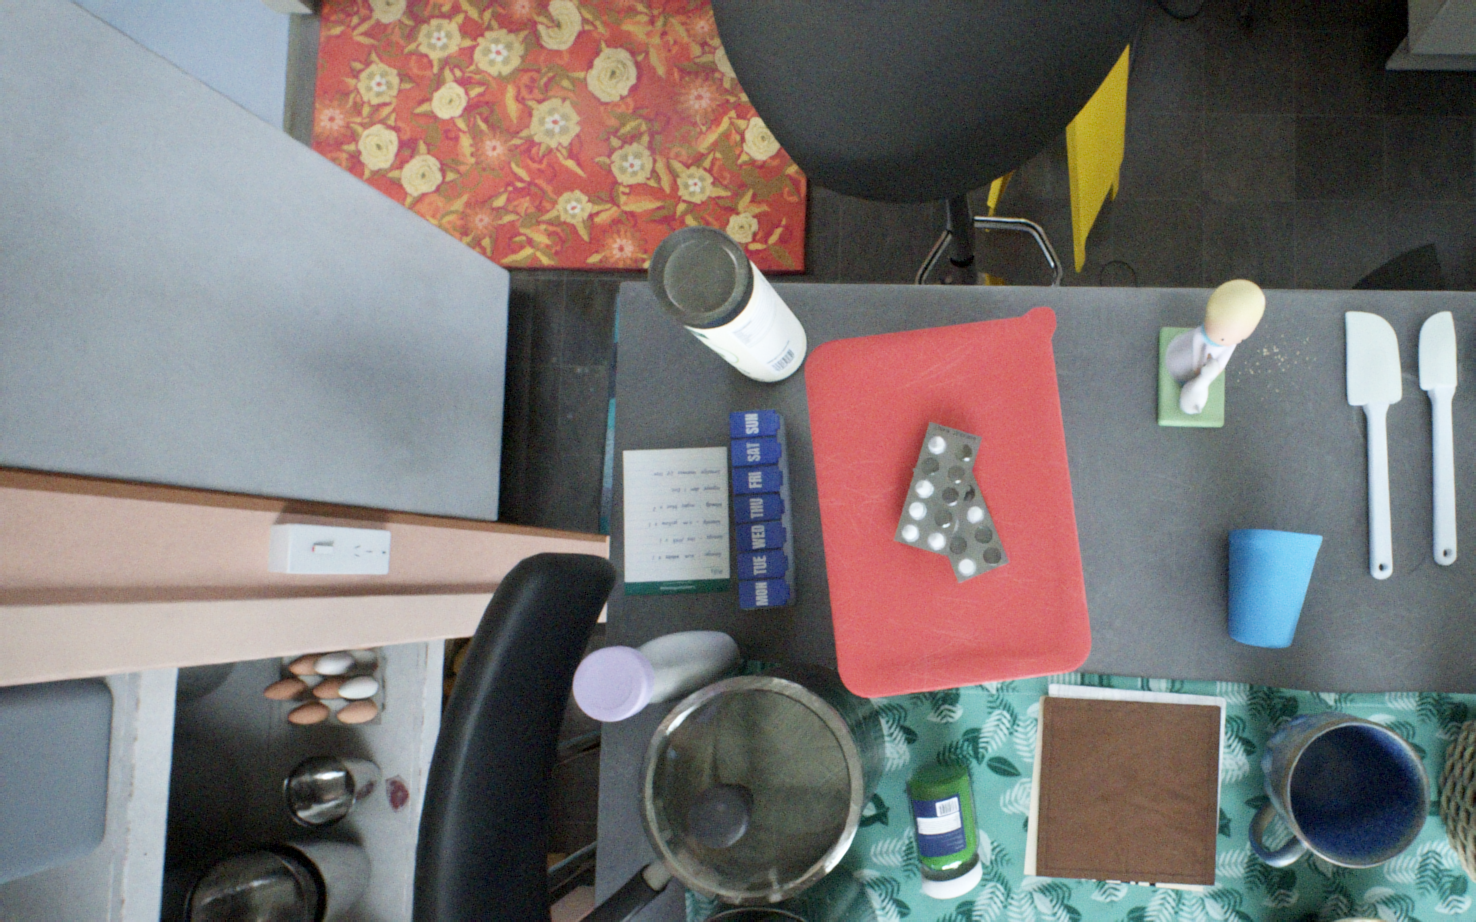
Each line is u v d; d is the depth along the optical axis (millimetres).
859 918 408
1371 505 451
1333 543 456
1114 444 460
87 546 555
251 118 878
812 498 458
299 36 1422
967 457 360
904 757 448
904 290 465
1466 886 444
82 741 635
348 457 1013
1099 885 444
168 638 599
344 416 1006
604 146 1402
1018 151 649
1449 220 1401
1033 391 370
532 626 372
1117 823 443
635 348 463
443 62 1411
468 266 1234
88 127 723
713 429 460
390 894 973
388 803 979
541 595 369
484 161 1400
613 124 1404
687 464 458
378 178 1399
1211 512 457
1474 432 460
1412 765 379
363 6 1417
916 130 625
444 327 1183
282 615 693
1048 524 367
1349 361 457
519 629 364
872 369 371
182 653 609
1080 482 458
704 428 460
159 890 679
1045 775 444
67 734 624
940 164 635
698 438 460
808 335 463
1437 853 445
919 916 443
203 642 625
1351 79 1416
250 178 878
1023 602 365
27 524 521
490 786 374
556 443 1379
